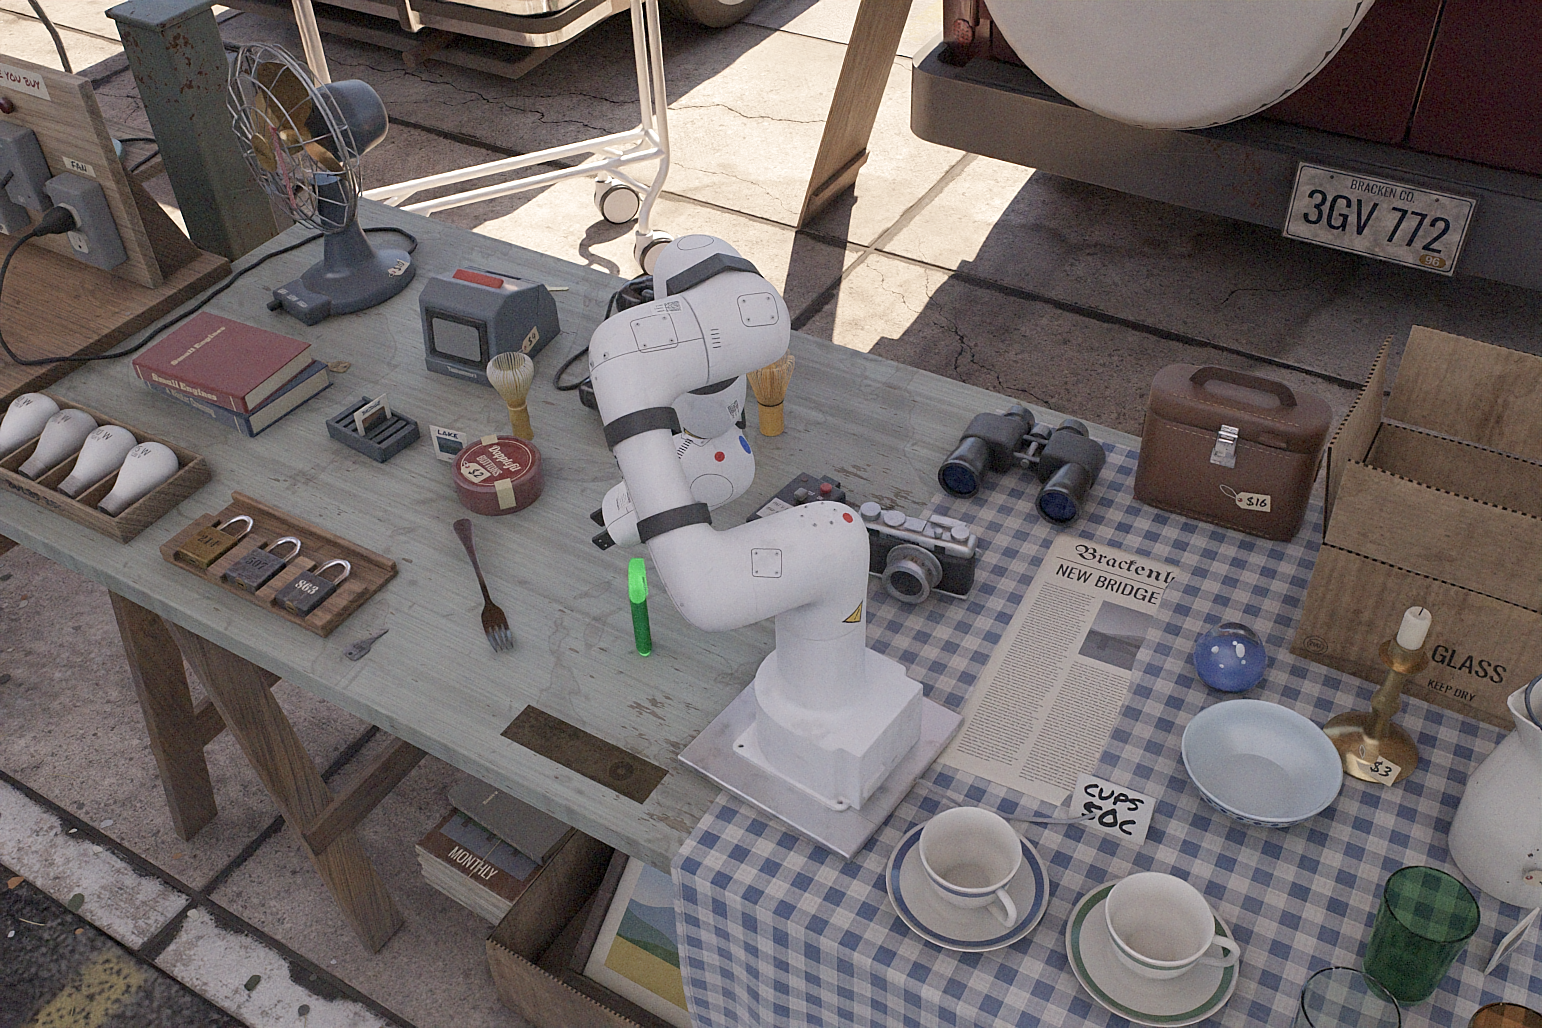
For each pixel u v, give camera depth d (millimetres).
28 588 2693
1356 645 1388
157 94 2089
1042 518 1602
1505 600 1274
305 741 2388
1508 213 2481
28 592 2685
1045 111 2839
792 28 4540
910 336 3224
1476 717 1363
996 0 2558
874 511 1495
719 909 1274
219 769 2349
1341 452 1315
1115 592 1510
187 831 2222
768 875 1260
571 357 1861
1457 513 1229
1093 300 3309
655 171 3855
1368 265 3382
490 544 1601
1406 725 1362
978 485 1608
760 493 1652
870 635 1475
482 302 1773
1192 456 1538
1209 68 2424
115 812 2290
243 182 2210
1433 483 1482
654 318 1151
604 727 1394
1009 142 2925
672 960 1972
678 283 1194
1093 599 1503
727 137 3991
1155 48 2453
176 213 3768
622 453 1149
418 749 2087
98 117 1829
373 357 1887
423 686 1443
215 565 1560
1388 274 3350
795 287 3394
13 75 1852
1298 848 1262
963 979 1177
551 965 2052
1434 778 1314
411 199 3782
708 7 4388
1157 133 2736
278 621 1520
